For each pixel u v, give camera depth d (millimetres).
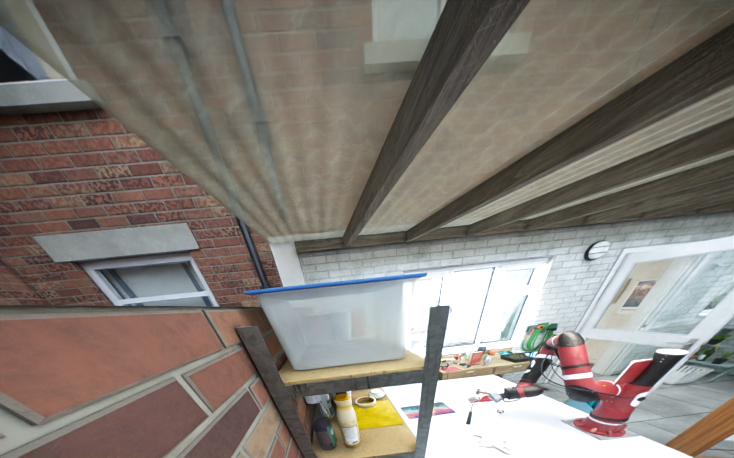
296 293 414
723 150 657
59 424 110
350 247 1782
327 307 2118
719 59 376
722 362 2615
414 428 1369
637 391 978
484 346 2536
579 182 1004
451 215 1157
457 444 1183
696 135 691
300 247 1743
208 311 263
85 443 117
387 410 830
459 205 1081
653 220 1919
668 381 2756
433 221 1334
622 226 1928
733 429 1271
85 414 122
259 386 373
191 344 218
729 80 377
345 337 798
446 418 1442
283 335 645
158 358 174
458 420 1405
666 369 888
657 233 1994
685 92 414
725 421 1304
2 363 93
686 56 405
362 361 486
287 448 462
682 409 2242
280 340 602
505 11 241
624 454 999
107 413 130
